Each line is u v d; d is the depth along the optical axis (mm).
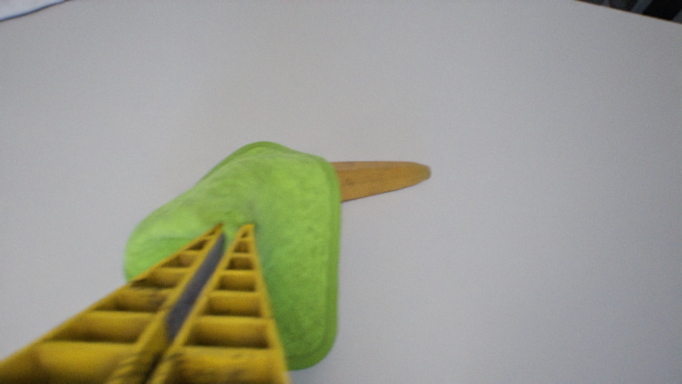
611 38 367
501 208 263
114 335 116
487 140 292
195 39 322
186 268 140
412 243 244
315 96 301
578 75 337
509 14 373
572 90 327
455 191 267
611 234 259
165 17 333
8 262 219
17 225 230
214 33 327
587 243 254
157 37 320
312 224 226
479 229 253
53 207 238
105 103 281
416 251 242
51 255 223
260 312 125
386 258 238
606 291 238
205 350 103
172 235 193
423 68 326
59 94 282
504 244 249
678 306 237
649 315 233
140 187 249
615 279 243
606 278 243
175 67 304
